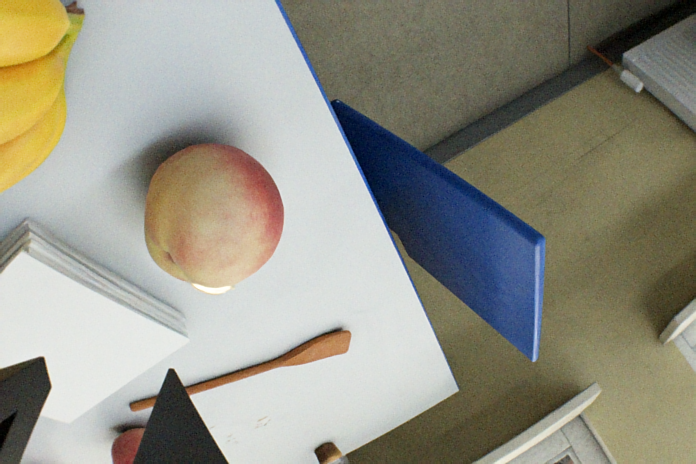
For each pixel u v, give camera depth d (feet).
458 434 3.659
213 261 0.811
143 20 0.701
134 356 1.183
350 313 1.696
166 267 0.892
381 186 2.074
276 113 0.969
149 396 1.547
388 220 2.495
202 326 1.384
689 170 4.035
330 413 2.376
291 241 1.282
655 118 4.432
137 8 0.680
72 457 1.658
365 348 1.963
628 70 4.632
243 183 0.818
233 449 2.229
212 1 0.733
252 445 2.286
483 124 5.026
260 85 0.903
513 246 1.389
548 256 4.143
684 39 4.406
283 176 1.104
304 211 1.220
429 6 3.755
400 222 2.300
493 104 5.000
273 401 1.979
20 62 0.456
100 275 1.027
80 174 0.854
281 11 0.806
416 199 1.819
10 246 0.848
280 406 2.049
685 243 3.736
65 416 1.249
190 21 0.742
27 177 0.794
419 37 3.966
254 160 0.877
